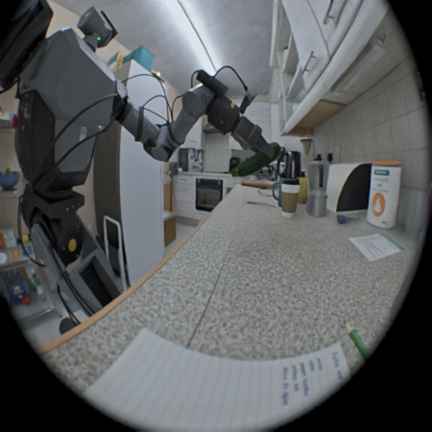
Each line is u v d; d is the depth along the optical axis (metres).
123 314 0.093
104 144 1.053
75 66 0.157
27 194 0.149
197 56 1.709
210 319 0.107
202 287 0.156
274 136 2.315
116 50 1.238
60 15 0.412
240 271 0.186
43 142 0.139
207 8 0.956
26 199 0.154
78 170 0.245
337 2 0.117
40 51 0.082
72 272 0.176
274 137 2.316
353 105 0.403
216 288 0.154
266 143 0.368
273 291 0.136
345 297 0.074
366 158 0.335
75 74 0.165
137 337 0.069
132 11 0.867
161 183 1.486
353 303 0.057
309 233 0.268
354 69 0.213
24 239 0.329
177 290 0.147
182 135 0.503
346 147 0.508
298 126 1.005
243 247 0.254
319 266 0.152
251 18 1.008
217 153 3.006
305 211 0.407
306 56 0.442
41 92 0.109
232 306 0.123
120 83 0.443
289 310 0.100
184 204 2.645
